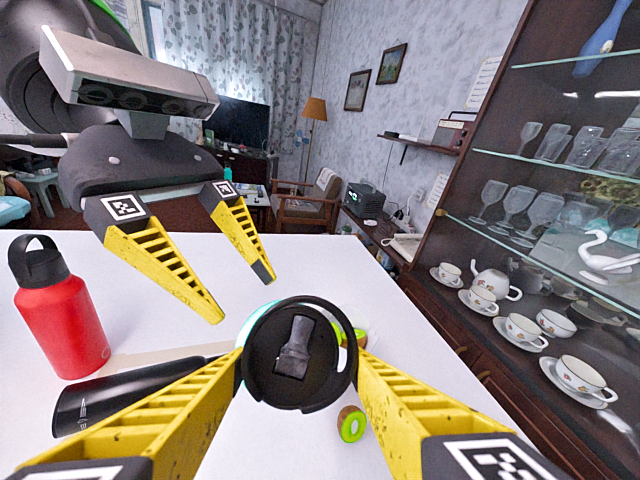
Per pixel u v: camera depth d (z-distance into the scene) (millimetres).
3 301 527
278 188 4209
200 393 77
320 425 426
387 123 1834
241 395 445
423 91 1488
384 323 681
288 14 3086
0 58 140
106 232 139
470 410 68
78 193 139
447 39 1324
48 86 155
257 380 118
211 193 204
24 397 387
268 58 3144
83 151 143
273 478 355
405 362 578
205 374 96
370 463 392
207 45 2846
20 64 139
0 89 148
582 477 507
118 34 174
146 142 176
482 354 703
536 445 582
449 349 641
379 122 1934
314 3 3119
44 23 143
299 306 138
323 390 121
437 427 65
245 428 402
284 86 3347
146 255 143
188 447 65
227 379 99
